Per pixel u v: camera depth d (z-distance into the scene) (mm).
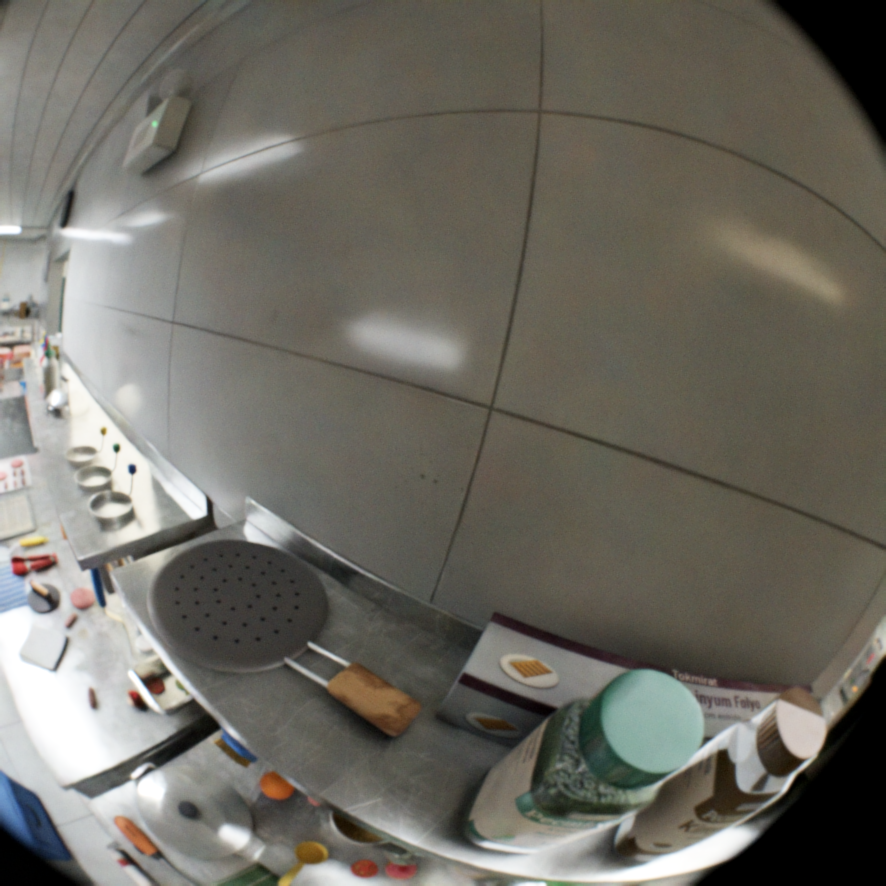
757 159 126
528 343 283
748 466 185
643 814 75
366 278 357
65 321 1388
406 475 361
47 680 429
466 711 220
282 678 256
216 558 386
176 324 584
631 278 228
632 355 237
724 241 174
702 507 211
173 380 608
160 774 316
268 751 178
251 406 480
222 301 494
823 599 109
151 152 551
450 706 228
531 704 189
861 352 91
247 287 459
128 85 835
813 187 89
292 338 422
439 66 270
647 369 232
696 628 208
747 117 112
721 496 201
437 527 350
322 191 373
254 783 443
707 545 208
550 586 292
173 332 592
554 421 279
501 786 124
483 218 285
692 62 122
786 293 145
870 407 86
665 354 222
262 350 454
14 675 360
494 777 145
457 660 311
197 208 522
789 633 133
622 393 245
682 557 222
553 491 285
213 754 486
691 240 192
